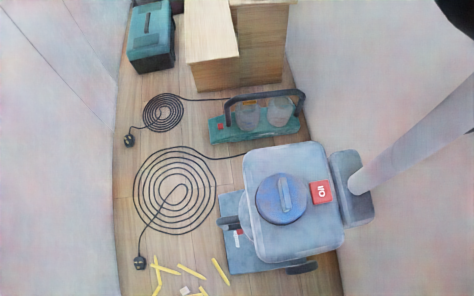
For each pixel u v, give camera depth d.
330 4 0.671
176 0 1.279
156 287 0.880
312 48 0.897
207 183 1.035
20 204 0.458
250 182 0.372
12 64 0.461
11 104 0.461
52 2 0.615
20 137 0.490
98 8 0.971
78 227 0.696
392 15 0.419
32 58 0.542
